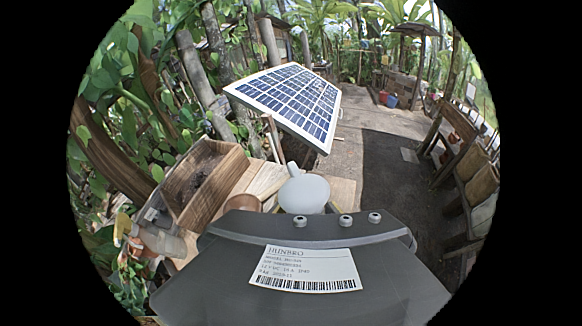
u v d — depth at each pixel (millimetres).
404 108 1891
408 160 1062
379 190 966
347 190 295
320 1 1723
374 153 1281
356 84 3358
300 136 525
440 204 574
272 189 312
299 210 78
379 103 2161
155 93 373
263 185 363
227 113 1456
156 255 201
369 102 2251
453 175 481
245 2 522
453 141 495
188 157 403
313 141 525
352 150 1393
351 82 3519
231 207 289
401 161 1093
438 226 463
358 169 1191
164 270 169
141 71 222
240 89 528
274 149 575
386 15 1220
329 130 620
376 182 1031
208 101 636
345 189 298
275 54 1040
